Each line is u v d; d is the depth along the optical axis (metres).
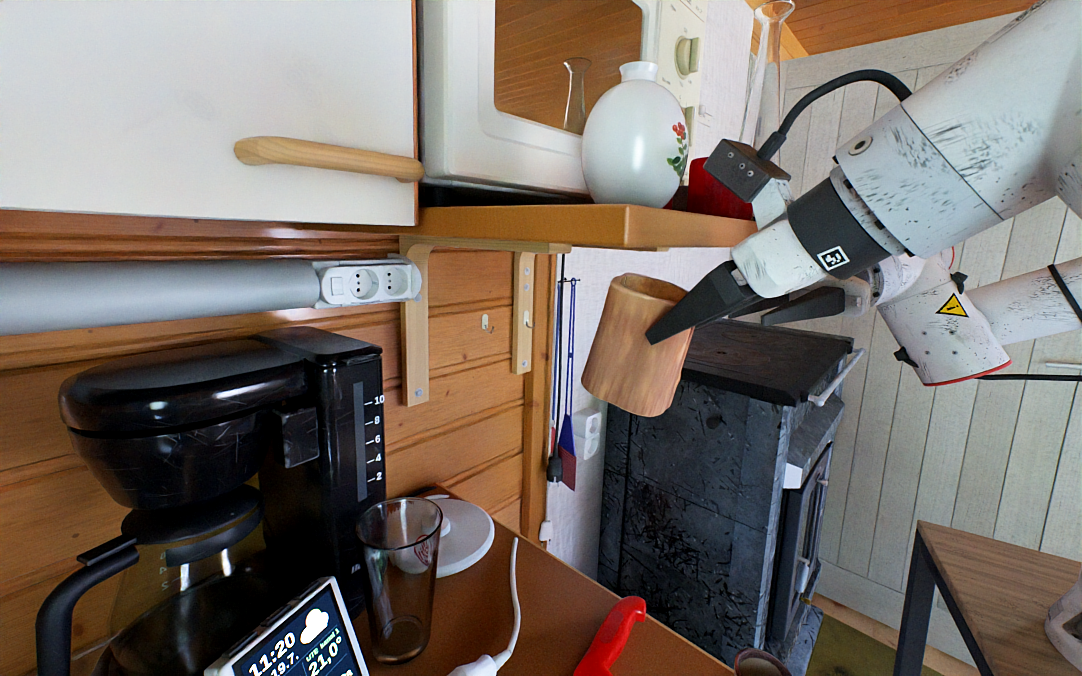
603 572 1.298
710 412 1.052
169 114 0.247
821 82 1.583
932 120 0.217
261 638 0.380
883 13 1.721
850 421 1.649
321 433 0.467
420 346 0.745
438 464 0.832
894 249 0.251
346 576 0.505
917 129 0.221
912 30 1.854
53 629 0.364
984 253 1.388
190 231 0.515
